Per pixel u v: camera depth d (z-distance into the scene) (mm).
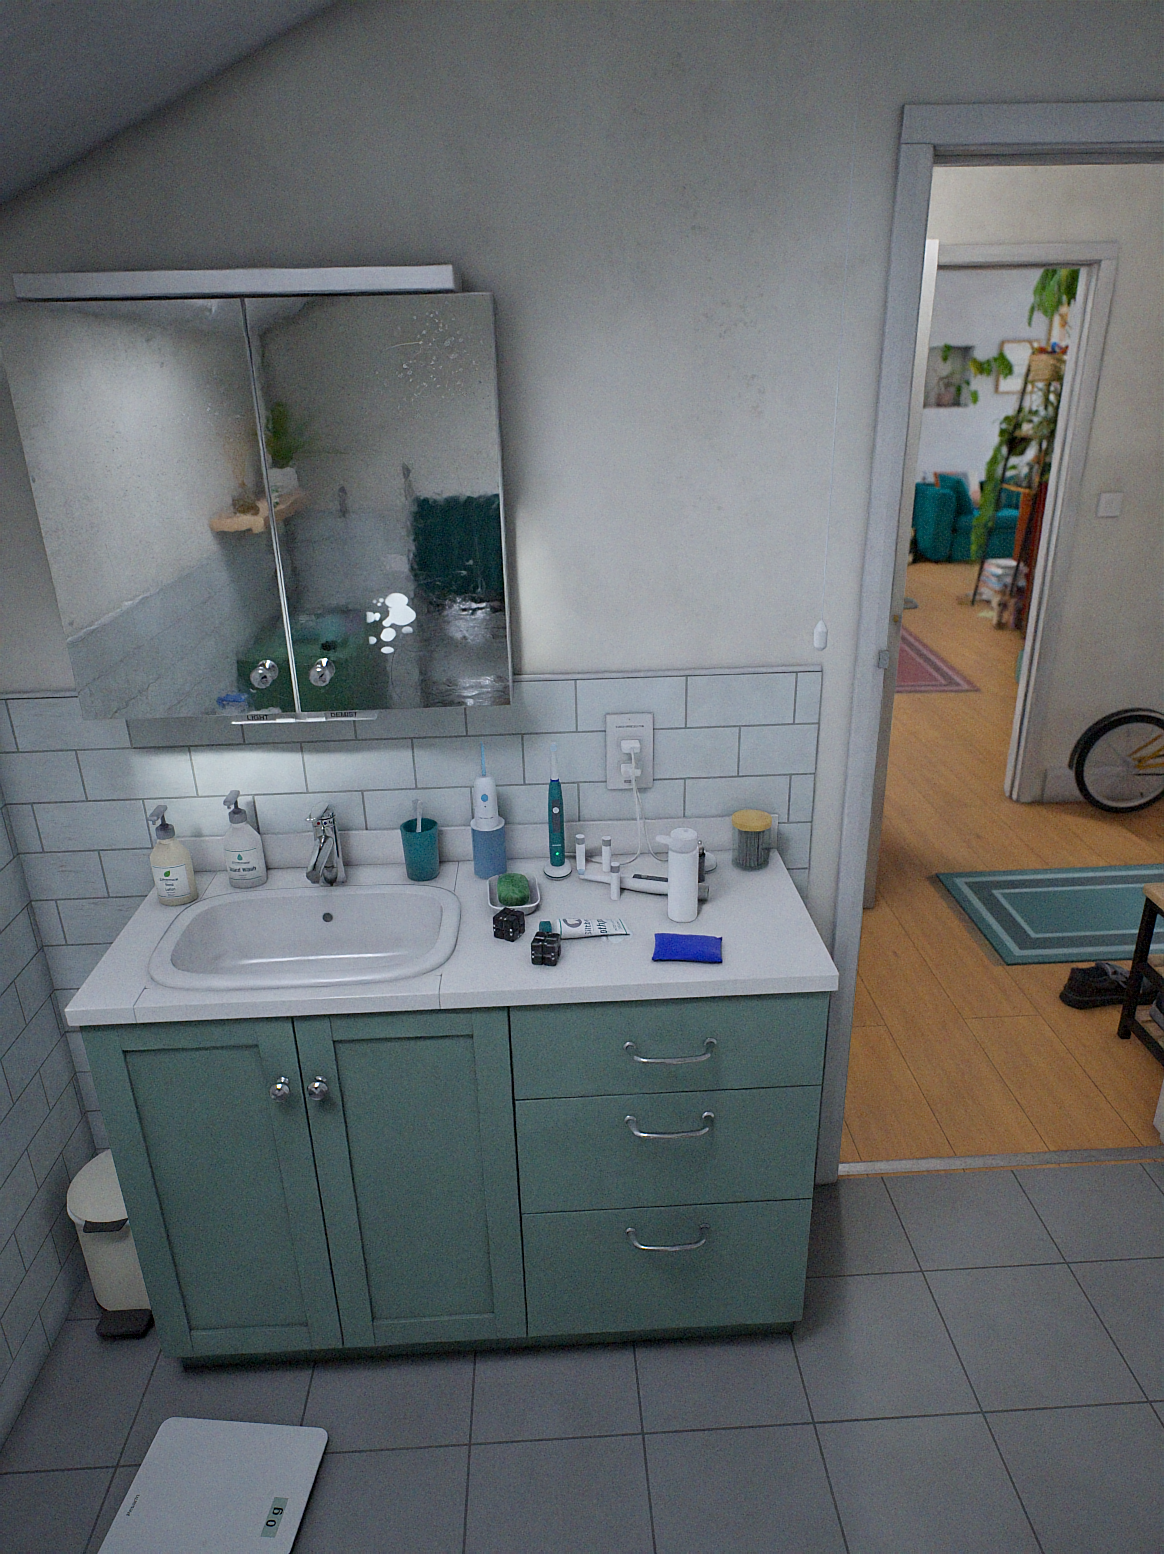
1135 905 3388
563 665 1807
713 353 1623
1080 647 3969
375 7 1429
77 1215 1892
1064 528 3776
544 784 1883
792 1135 1676
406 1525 1626
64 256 1527
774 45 1470
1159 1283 2019
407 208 1525
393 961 1817
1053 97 1512
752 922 1694
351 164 1500
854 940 2042
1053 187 3356
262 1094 1602
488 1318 1800
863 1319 1957
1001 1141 2392
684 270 1576
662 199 1537
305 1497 1646
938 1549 1577
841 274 1589
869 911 3400
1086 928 3259
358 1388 1846
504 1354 1903
